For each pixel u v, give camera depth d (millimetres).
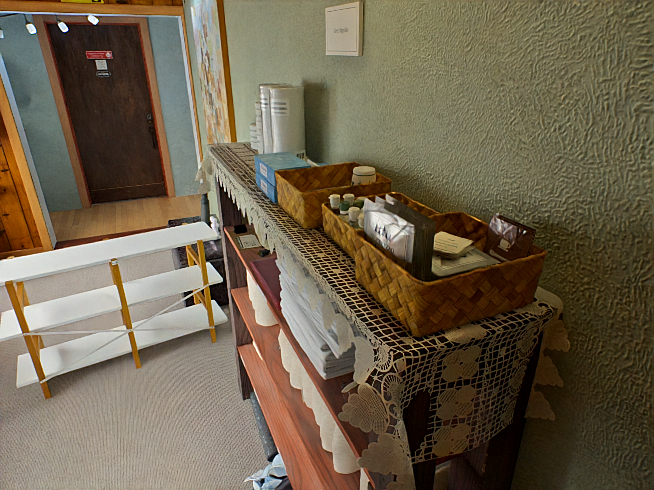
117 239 2700
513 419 831
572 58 657
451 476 970
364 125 1275
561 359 770
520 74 746
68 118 5080
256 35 2098
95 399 2510
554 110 699
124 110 5354
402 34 1031
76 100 5126
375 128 1220
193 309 3108
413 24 987
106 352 2682
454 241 774
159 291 2731
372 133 1240
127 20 4938
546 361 788
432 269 724
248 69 2337
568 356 755
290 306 1271
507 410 811
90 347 2728
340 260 907
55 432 2301
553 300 740
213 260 3207
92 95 5169
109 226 4931
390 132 1151
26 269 2346
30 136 5004
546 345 776
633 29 575
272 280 1548
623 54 591
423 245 697
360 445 926
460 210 947
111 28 5001
